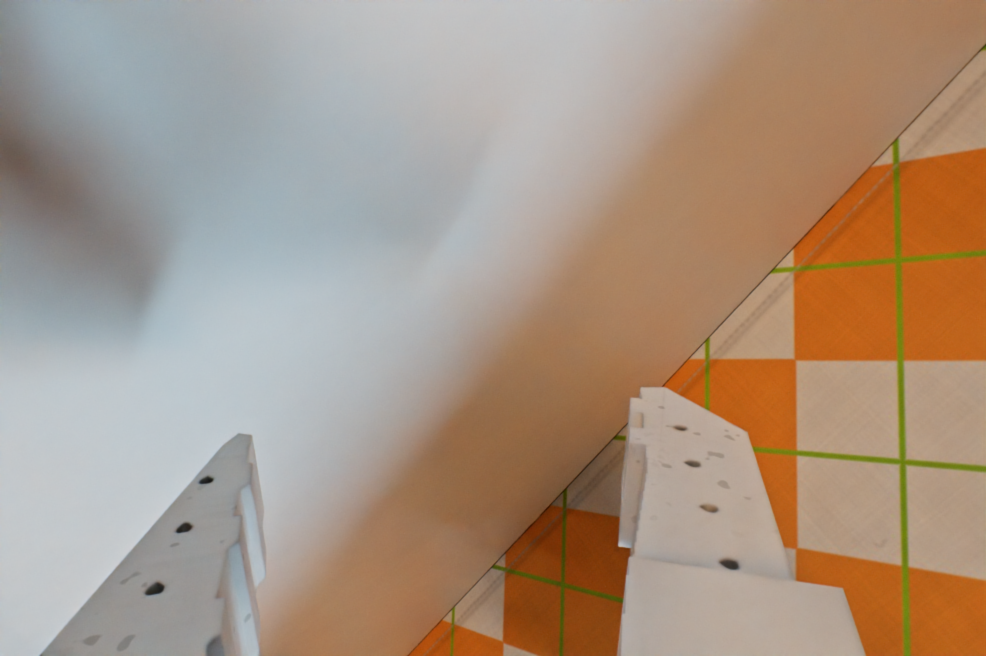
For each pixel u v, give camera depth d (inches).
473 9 4.34
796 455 9.20
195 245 4.50
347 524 8.37
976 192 8.14
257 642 3.36
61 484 5.39
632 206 6.77
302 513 7.63
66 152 3.68
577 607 11.21
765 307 9.66
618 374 9.41
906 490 8.32
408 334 6.35
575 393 9.12
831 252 9.15
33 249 3.96
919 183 8.55
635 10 5.03
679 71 5.74
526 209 5.97
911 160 8.63
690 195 7.17
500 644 12.18
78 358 4.65
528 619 11.83
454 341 6.81
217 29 3.64
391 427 7.33
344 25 3.98
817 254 9.26
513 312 6.99
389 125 4.63
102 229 4.09
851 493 8.72
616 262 7.35
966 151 8.25
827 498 8.89
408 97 4.55
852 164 8.61
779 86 6.63
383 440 7.43
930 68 7.92
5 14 3.13
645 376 9.94
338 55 4.09
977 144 8.18
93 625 2.63
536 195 5.91
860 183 8.99
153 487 6.00
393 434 7.45
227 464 3.70
